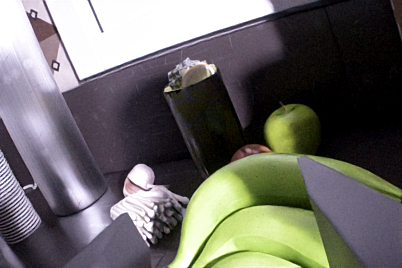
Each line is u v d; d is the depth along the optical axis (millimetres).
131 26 617
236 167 337
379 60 514
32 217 675
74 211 675
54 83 658
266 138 532
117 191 695
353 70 535
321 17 517
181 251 350
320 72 554
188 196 582
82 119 752
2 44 577
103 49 655
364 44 512
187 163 691
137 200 542
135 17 625
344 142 545
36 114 620
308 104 583
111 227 72
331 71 548
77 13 639
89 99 723
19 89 602
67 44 675
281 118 515
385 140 503
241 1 540
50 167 646
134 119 708
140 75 661
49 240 616
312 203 55
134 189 620
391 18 481
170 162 723
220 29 573
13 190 648
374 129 541
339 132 577
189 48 609
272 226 290
